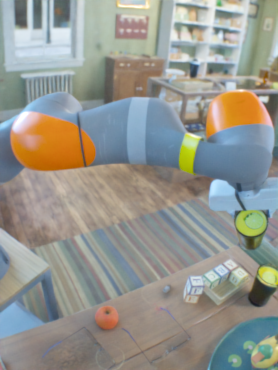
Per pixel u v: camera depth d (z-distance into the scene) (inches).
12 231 83.71
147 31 173.77
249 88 138.19
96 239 84.18
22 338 27.84
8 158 25.45
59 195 101.51
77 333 29.22
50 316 46.45
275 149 138.76
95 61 168.45
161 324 31.04
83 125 20.65
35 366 25.42
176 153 20.50
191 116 186.61
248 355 27.72
